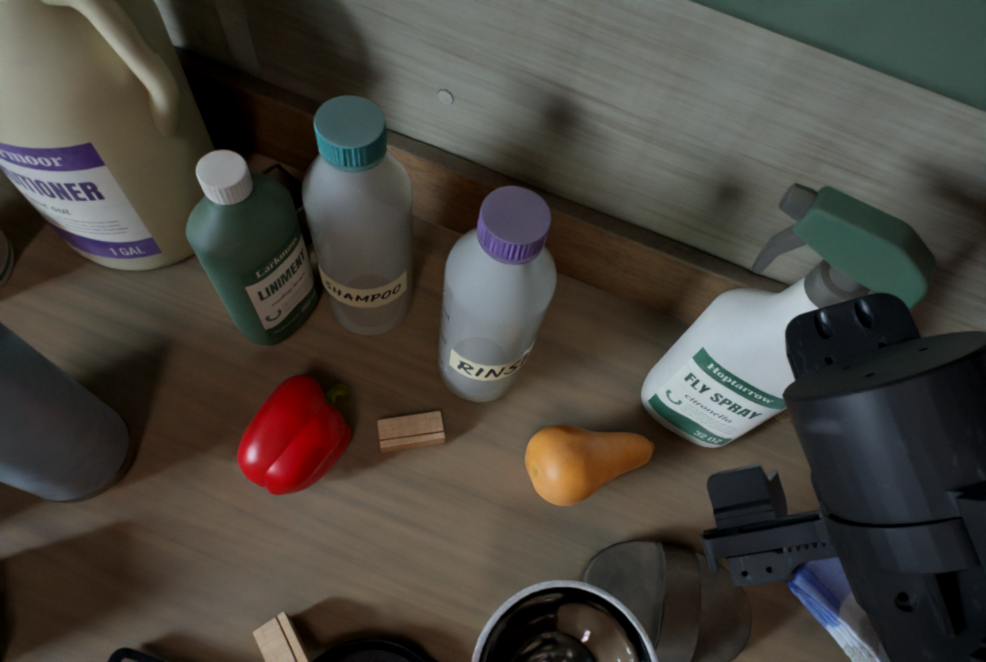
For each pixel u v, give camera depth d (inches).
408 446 21.34
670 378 20.68
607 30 16.56
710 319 18.10
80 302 22.20
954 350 7.24
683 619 18.68
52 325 21.72
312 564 19.65
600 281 24.75
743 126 17.54
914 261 13.32
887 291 14.14
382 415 21.93
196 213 17.03
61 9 15.80
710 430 21.31
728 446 23.17
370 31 19.42
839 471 7.58
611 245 22.63
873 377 7.42
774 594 21.14
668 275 22.92
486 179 22.37
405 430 21.21
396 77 20.65
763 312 17.03
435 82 20.23
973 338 7.46
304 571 19.54
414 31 18.82
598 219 22.28
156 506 19.75
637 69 17.22
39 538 18.95
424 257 24.82
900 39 2.18
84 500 19.18
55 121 16.33
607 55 17.18
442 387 22.66
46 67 15.74
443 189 23.37
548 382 23.29
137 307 22.40
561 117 19.59
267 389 21.78
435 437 21.24
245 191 16.27
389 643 18.52
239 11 20.56
